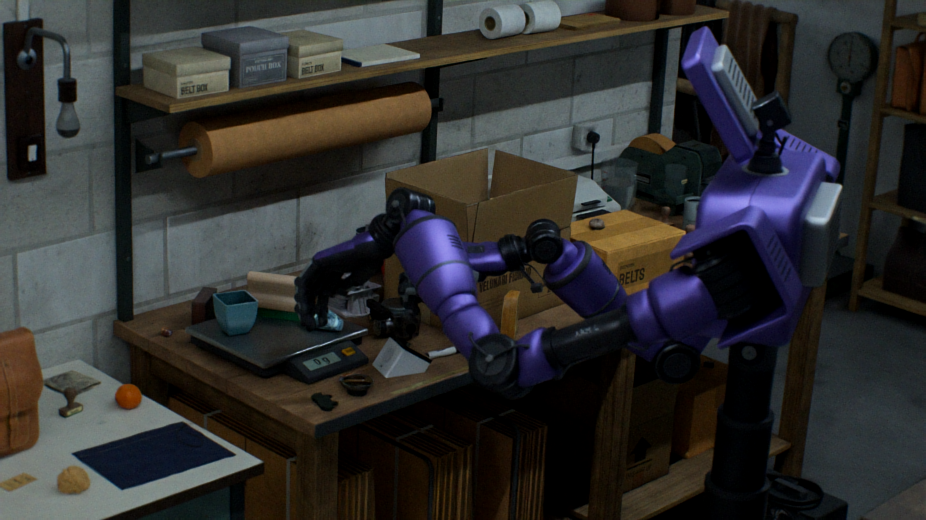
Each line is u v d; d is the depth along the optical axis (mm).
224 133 4125
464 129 5012
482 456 4569
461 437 4325
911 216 6796
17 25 3792
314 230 4677
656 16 5157
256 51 4061
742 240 3294
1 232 3934
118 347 4282
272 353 3958
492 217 4181
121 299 4217
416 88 4597
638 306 3274
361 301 4357
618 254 4518
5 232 3942
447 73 4894
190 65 3930
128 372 4327
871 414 6066
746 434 3656
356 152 4716
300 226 4634
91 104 4026
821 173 3611
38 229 4009
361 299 4358
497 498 4560
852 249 7528
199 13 4190
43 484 3535
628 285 4582
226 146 4121
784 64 7368
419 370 4016
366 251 3702
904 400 6201
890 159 7292
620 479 4717
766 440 3682
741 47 7485
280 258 4612
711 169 5306
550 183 4313
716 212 3342
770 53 7495
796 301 3200
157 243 4287
